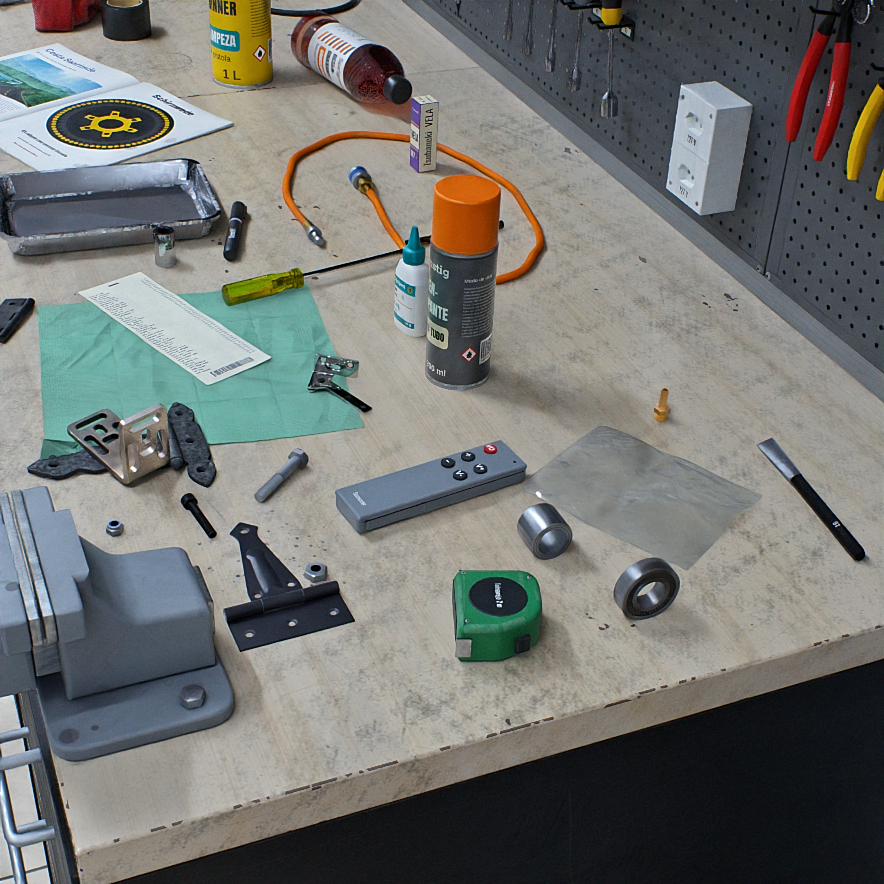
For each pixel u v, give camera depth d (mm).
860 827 1258
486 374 1363
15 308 1433
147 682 989
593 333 1456
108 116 1875
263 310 1463
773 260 1485
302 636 1056
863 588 1131
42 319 1429
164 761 948
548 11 1860
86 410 1293
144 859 909
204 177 1666
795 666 1076
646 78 1704
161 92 1952
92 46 2114
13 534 945
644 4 1631
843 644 1085
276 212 1664
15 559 924
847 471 1267
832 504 1224
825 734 1148
